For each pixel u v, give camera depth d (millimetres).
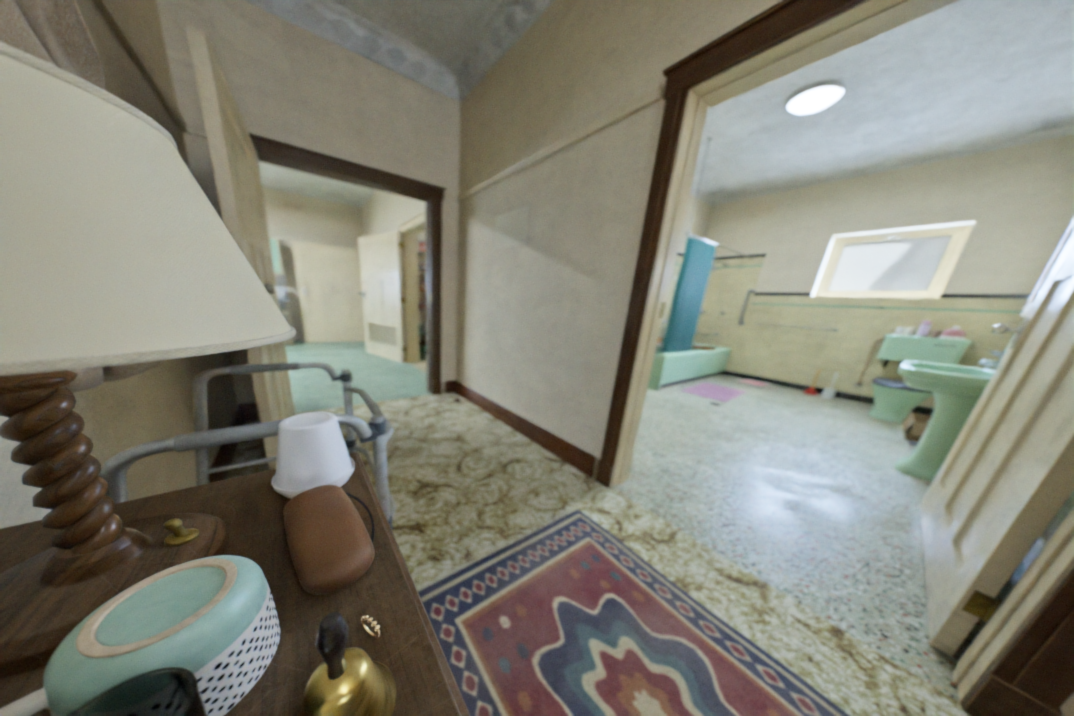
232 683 188
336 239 5163
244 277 235
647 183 1166
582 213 1431
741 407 2855
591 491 1432
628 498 1395
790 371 3708
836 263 3400
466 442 1852
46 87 152
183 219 197
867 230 3105
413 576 947
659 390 3296
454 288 2578
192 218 204
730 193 3845
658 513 1304
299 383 2837
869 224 3090
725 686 709
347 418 565
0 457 417
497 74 1831
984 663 683
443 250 2435
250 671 199
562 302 1601
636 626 831
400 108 2010
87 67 464
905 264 3034
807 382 3594
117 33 931
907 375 1612
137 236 171
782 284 3685
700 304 3394
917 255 2971
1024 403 939
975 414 1259
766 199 3719
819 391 3519
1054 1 1401
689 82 996
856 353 3253
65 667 154
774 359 3820
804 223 3472
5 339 130
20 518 434
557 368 1688
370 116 1931
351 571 266
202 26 1465
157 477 826
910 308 2937
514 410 2082
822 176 3249
